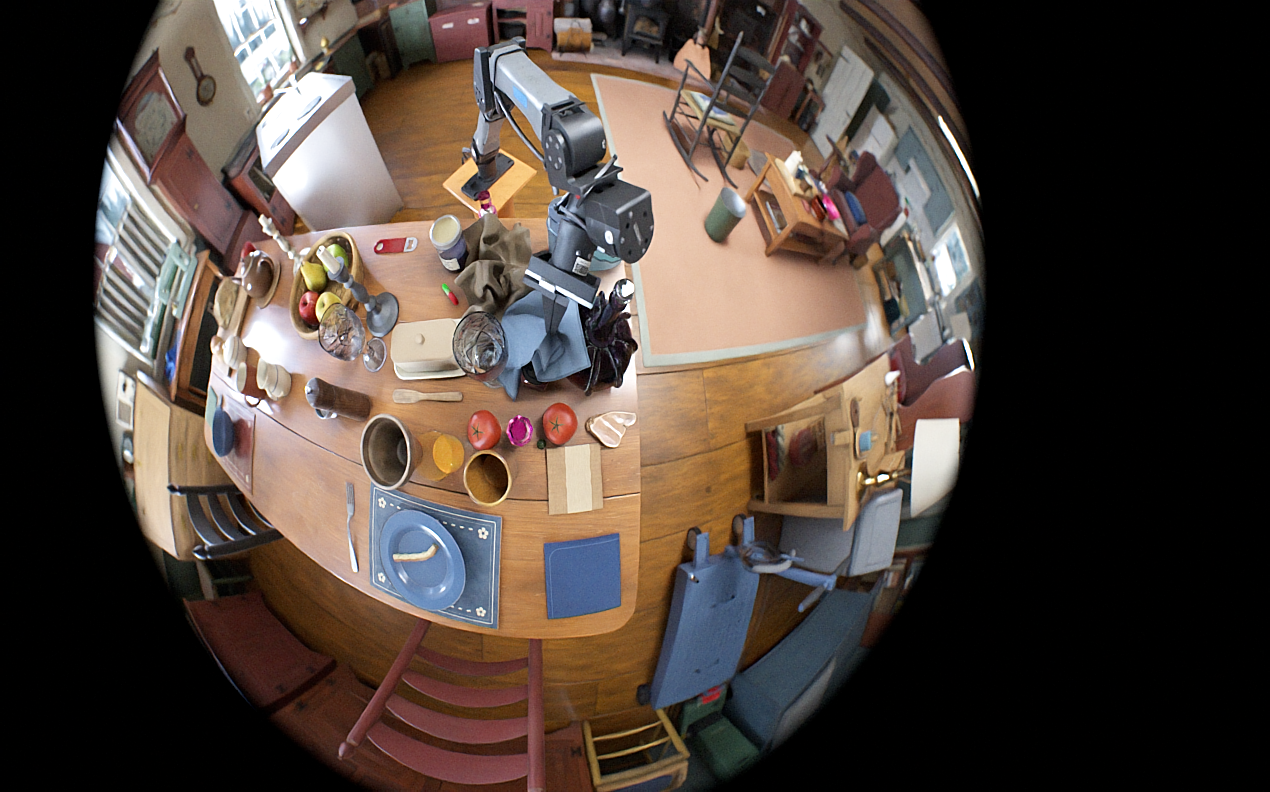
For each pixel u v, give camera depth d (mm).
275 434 392
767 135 2362
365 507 369
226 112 742
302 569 630
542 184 1727
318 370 480
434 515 379
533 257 343
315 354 495
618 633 677
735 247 1548
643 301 1378
